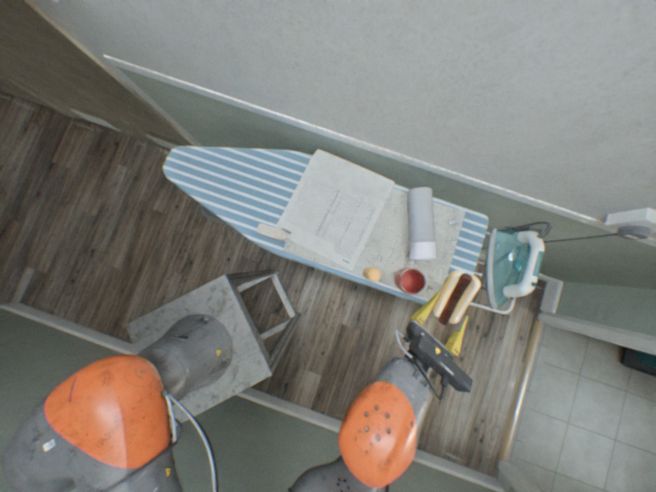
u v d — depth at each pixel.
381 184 0.815
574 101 0.392
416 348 0.429
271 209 0.809
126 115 1.332
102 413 0.373
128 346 1.571
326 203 0.810
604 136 0.435
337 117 0.655
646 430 1.567
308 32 0.434
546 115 0.434
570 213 0.714
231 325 0.796
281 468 1.105
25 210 1.684
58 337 1.449
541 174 0.597
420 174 0.808
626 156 0.461
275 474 1.067
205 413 1.266
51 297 1.633
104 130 1.736
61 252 1.660
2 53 1.068
